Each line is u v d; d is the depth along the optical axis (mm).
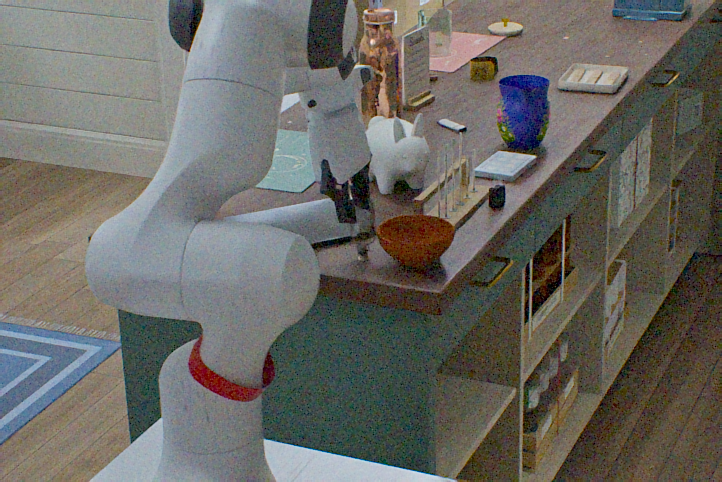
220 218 2533
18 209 5134
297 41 1704
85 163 5482
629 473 3495
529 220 2792
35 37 5377
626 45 3423
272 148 1627
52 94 5441
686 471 3498
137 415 2607
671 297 4354
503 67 3296
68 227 4974
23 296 4485
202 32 1628
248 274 1541
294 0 1697
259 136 1603
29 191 5290
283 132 2926
